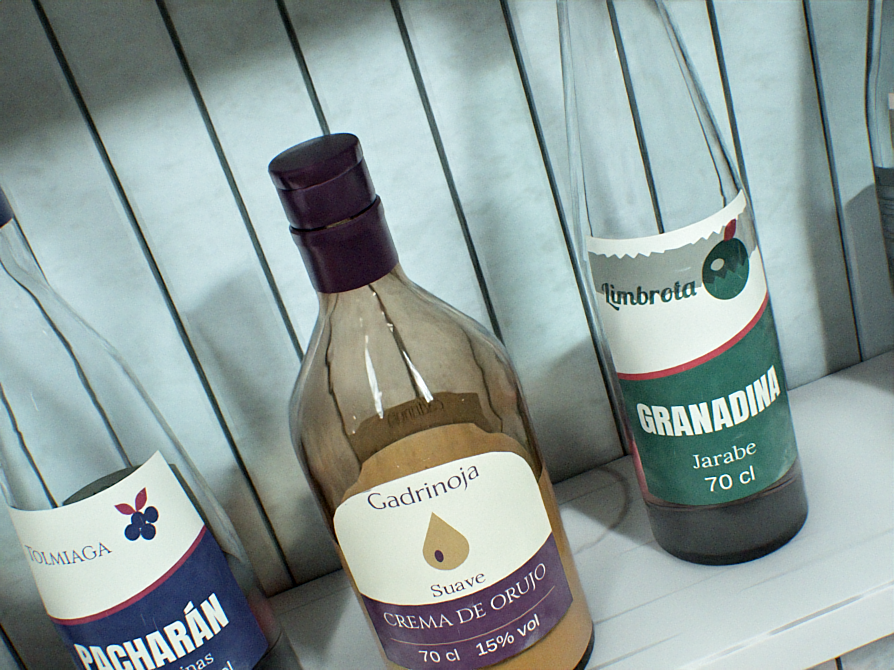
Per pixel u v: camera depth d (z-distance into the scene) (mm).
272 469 595
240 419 581
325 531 615
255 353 570
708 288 475
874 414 604
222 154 534
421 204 560
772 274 618
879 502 546
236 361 569
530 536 467
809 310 632
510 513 457
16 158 511
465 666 476
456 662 476
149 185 528
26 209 520
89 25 498
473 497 446
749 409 502
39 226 524
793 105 585
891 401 609
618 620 528
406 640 478
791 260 618
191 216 538
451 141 552
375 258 433
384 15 524
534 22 540
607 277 484
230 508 598
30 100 503
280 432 588
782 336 634
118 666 485
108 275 539
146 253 543
